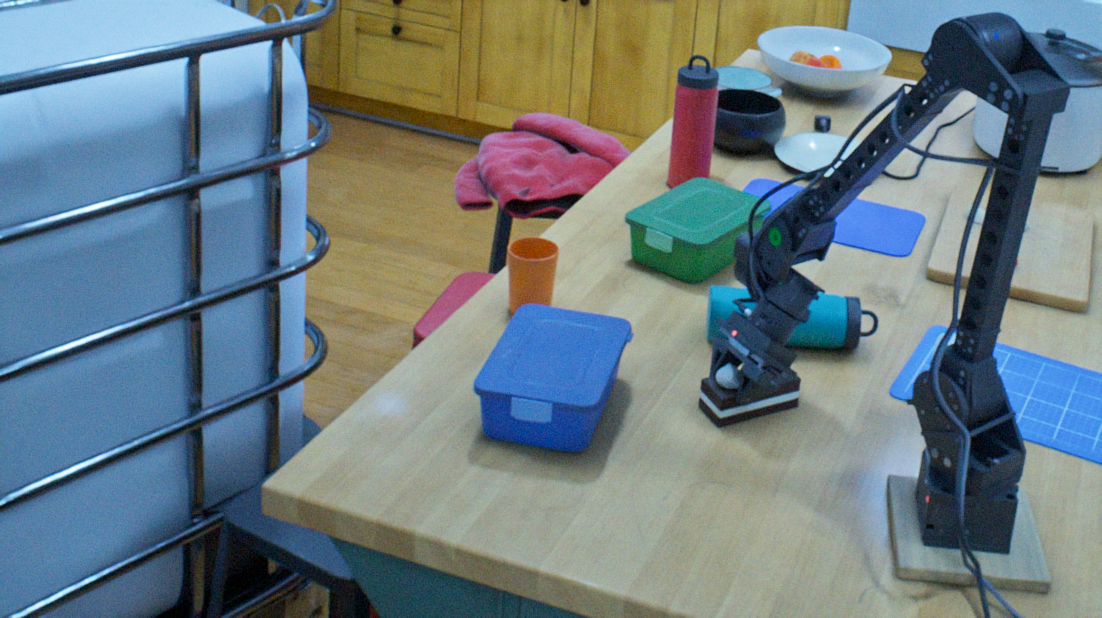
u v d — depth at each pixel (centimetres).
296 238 234.3
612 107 453.1
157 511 223.5
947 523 148.2
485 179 285.4
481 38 461.4
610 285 200.9
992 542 148.7
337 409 318.5
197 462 224.7
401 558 150.7
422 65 470.7
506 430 160.5
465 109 468.9
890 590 143.8
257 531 182.3
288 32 217.1
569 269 204.3
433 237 406.4
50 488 202.7
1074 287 211.5
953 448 147.6
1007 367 189.9
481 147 297.5
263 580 245.5
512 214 279.2
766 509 154.6
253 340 230.5
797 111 279.9
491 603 148.5
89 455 210.8
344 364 336.7
